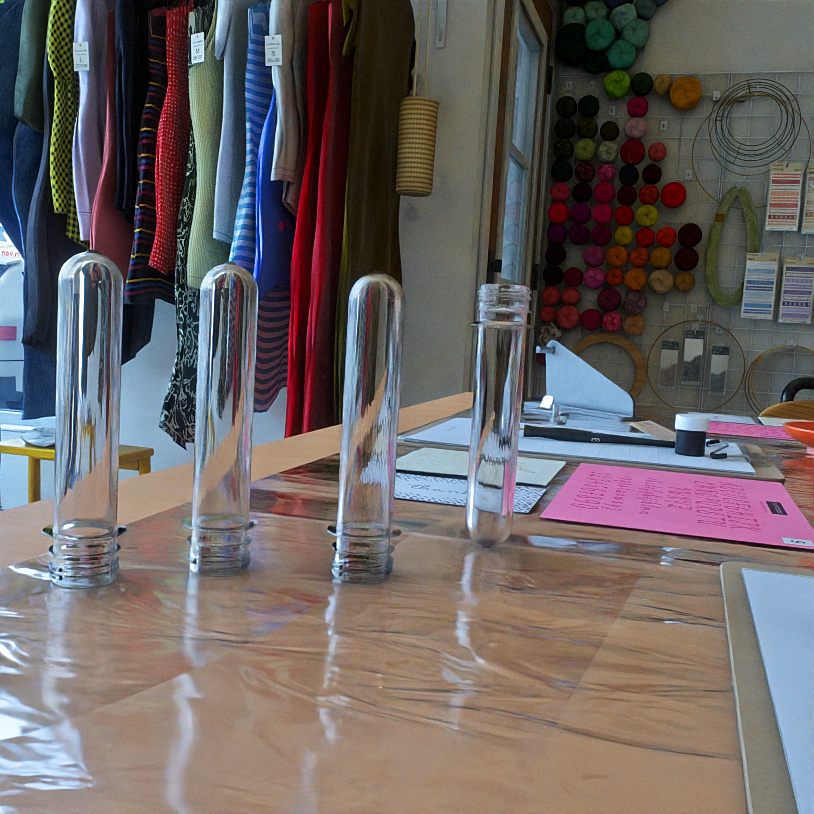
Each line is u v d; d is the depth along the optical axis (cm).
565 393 129.9
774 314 329.9
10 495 290.0
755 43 324.7
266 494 57.0
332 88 196.7
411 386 248.1
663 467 76.6
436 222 242.4
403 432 92.8
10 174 232.1
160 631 31.9
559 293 344.6
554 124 347.4
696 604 38.9
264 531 47.3
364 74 202.1
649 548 48.6
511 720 26.3
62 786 21.3
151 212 212.6
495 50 242.9
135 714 25.3
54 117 211.7
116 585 36.8
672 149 335.7
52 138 211.8
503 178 270.2
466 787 22.4
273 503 54.4
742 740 25.2
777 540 51.8
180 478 60.6
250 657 29.9
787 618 35.7
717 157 331.4
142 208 209.4
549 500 60.6
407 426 98.3
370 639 32.3
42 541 42.8
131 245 224.7
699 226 335.1
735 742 25.8
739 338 334.1
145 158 209.5
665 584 41.7
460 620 34.9
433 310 244.6
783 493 68.1
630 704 28.0
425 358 246.3
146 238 210.6
